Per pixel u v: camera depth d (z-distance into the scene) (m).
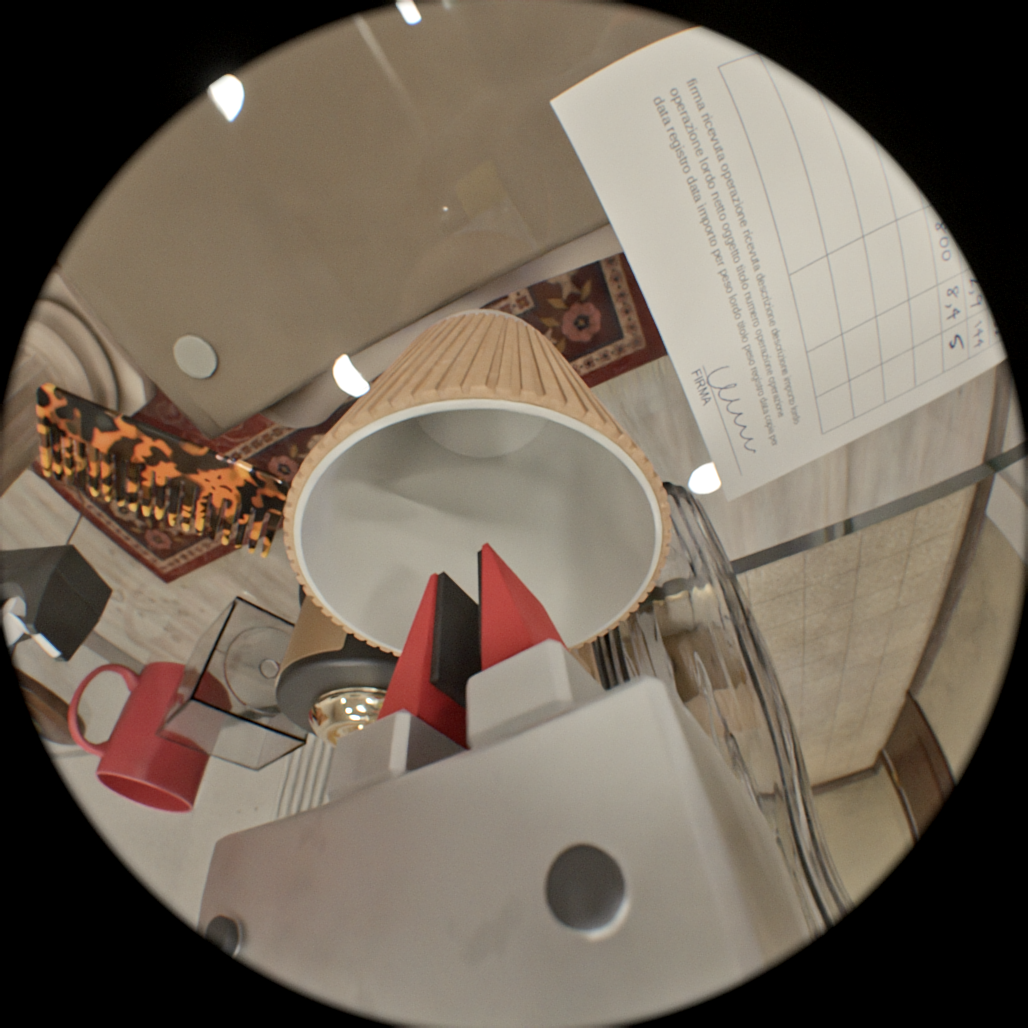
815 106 0.133
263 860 0.050
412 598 0.160
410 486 0.189
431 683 0.080
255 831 0.055
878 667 1.987
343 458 0.131
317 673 0.207
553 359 0.130
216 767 1.763
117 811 1.345
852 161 0.146
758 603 1.576
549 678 0.058
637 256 0.170
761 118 0.139
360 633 0.139
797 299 0.183
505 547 0.186
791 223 0.163
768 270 0.175
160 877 1.360
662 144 0.146
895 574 1.524
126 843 1.309
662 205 0.159
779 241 0.168
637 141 0.145
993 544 1.253
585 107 0.138
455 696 0.083
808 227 0.164
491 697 0.061
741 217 0.162
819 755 2.728
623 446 0.100
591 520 0.163
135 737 0.290
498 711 0.059
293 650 0.219
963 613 1.538
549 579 0.168
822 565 1.462
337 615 0.133
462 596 0.104
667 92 0.135
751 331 0.192
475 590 0.172
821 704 2.192
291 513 0.108
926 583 1.577
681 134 0.144
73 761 1.271
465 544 0.187
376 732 0.069
